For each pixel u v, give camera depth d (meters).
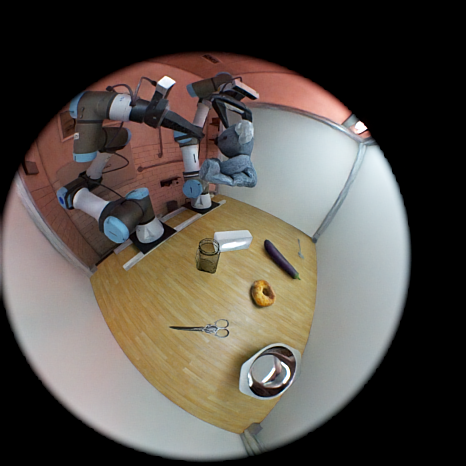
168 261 0.412
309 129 0.175
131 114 0.074
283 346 0.181
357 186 0.144
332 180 0.270
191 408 0.118
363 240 0.132
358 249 0.153
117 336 0.228
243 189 0.701
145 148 0.918
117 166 0.773
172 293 0.335
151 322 0.273
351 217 0.205
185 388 0.160
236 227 0.555
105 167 0.677
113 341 0.204
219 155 0.596
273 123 0.269
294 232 0.569
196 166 0.375
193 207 0.627
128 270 0.379
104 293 0.309
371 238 0.096
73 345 0.077
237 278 0.374
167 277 0.370
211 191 1.563
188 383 0.171
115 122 0.417
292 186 0.468
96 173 0.204
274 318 0.281
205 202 0.596
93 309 0.232
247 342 0.243
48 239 0.140
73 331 0.101
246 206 0.725
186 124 0.130
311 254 0.457
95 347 0.127
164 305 0.309
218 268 0.399
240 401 0.129
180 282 0.361
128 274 0.368
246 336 0.255
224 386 0.165
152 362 0.199
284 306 0.302
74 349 0.073
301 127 0.195
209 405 0.126
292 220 0.599
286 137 0.292
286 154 0.365
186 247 0.459
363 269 0.117
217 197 0.799
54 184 0.338
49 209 0.303
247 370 0.156
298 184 0.435
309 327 0.241
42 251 0.103
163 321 0.279
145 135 0.786
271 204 0.638
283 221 0.639
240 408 0.112
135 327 0.256
